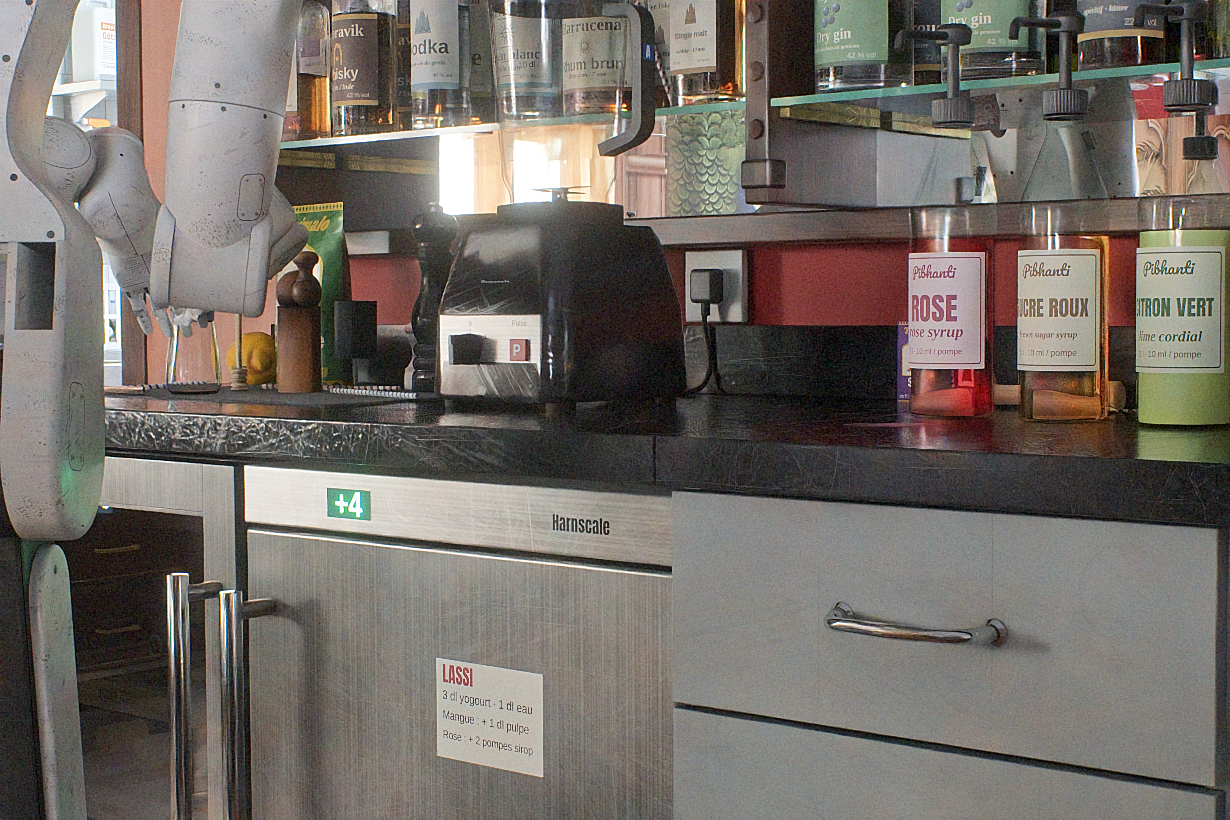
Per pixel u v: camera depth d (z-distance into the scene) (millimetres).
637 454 1558
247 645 1963
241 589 1955
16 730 1599
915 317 1742
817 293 2205
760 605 1508
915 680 1421
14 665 1585
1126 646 1312
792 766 1495
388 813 1821
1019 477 1339
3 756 1604
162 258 1563
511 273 1941
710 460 1511
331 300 2416
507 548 1708
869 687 1447
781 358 2192
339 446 1786
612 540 1629
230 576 1953
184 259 1567
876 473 1413
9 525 1538
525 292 1923
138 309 2163
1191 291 1576
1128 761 1315
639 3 2114
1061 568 1341
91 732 2477
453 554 1751
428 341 2285
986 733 1384
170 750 1930
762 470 1479
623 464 1568
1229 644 1286
